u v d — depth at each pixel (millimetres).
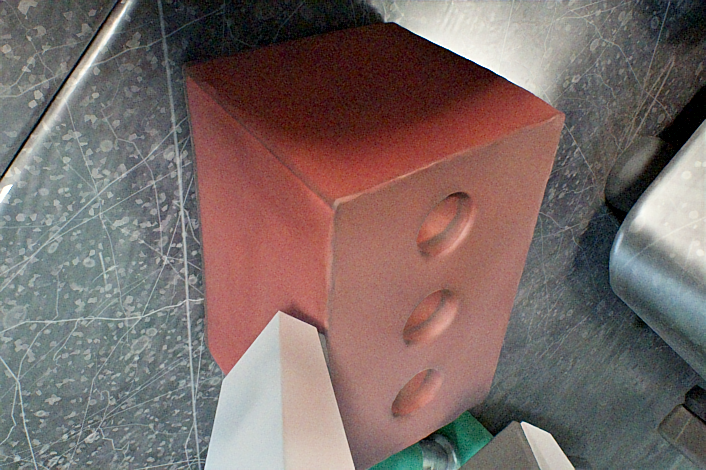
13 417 162
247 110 122
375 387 139
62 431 173
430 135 119
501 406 307
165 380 183
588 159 236
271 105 124
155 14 129
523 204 134
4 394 157
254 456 84
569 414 358
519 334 279
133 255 156
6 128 125
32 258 143
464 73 137
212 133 133
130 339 169
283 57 139
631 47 214
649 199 211
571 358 320
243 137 121
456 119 123
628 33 210
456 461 261
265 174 119
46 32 120
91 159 138
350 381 133
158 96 138
